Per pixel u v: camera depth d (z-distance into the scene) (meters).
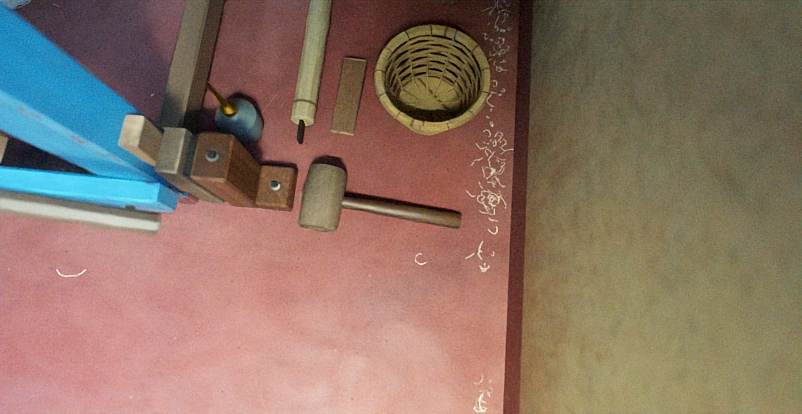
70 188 0.669
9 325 0.783
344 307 0.794
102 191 0.669
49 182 0.671
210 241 0.819
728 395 0.261
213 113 0.876
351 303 0.796
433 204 0.838
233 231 0.823
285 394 0.760
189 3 0.840
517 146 0.835
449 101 0.877
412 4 0.935
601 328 0.428
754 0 0.271
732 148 0.277
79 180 0.672
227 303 0.794
